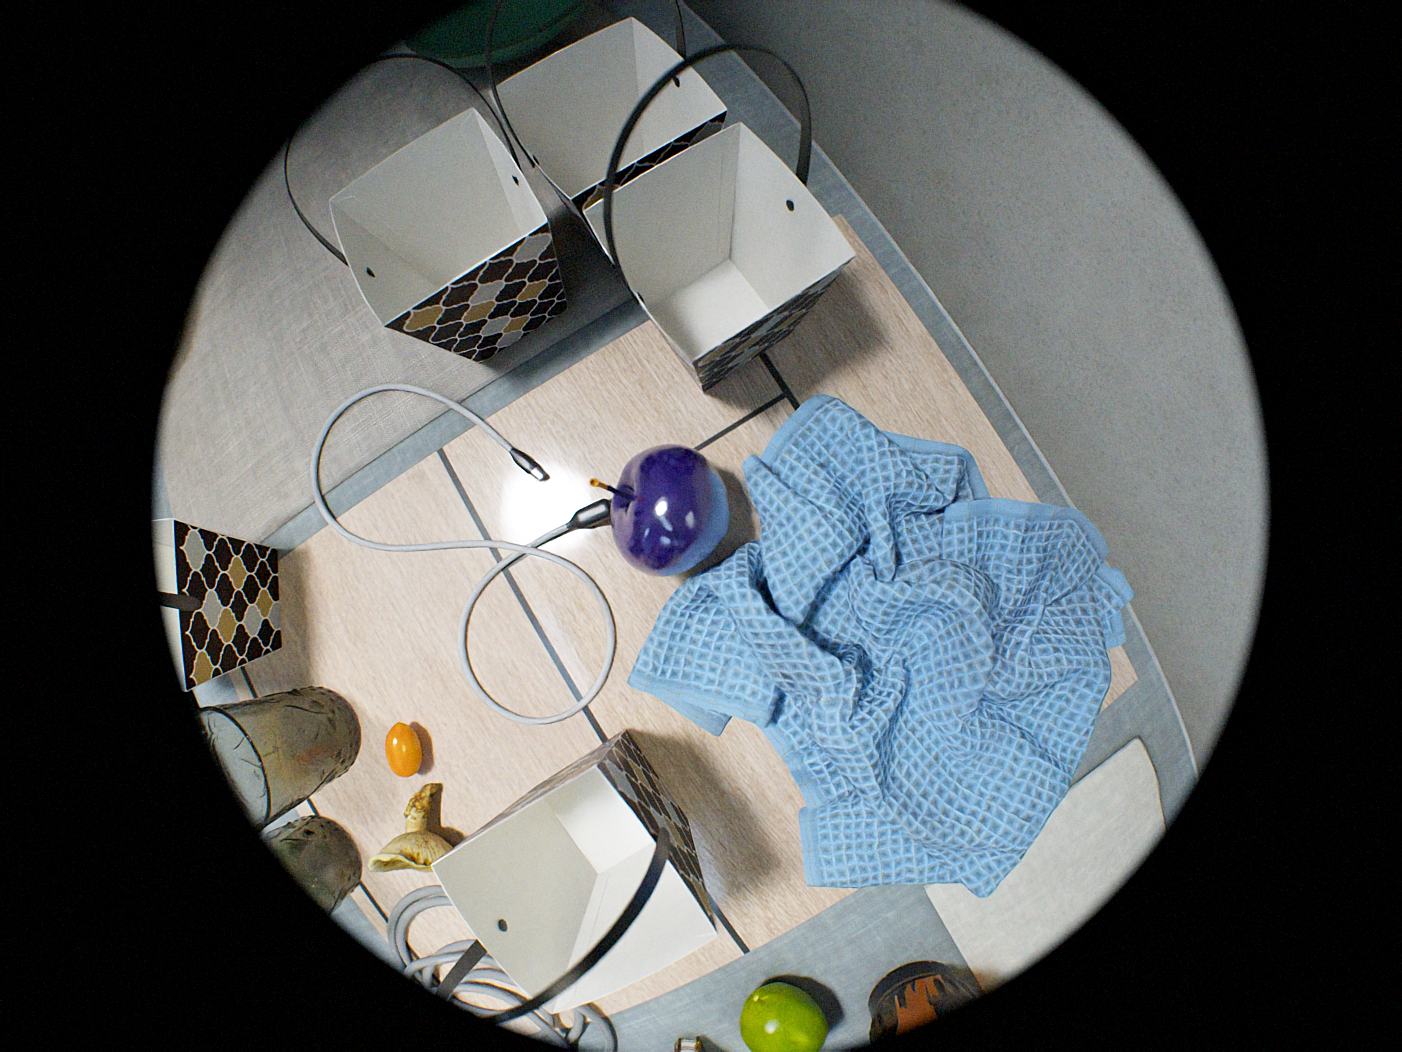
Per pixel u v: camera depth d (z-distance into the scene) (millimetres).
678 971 299
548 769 314
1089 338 303
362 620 324
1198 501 282
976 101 270
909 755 294
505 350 343
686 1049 280
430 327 264
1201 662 336
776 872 307
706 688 313
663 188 261
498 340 326
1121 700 318
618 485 294
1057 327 323
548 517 331
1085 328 302
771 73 429
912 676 305
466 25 363
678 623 313
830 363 342
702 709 313
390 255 294
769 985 283
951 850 287
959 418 338
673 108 291
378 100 370
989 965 294
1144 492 325
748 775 314
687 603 308
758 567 310
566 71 268
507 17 372
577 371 342
